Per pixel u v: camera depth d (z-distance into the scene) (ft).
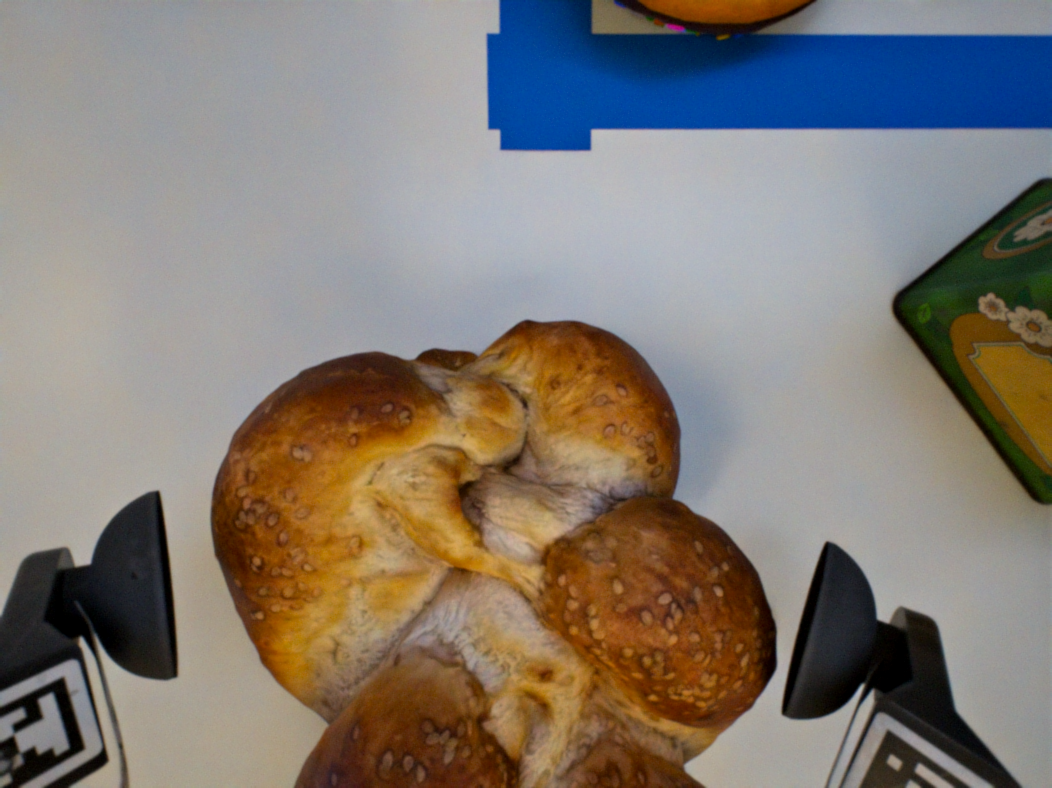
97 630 0.341
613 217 0.555
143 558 0.336
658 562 0.372
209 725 0.587
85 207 0.542
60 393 0.555
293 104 0.539
